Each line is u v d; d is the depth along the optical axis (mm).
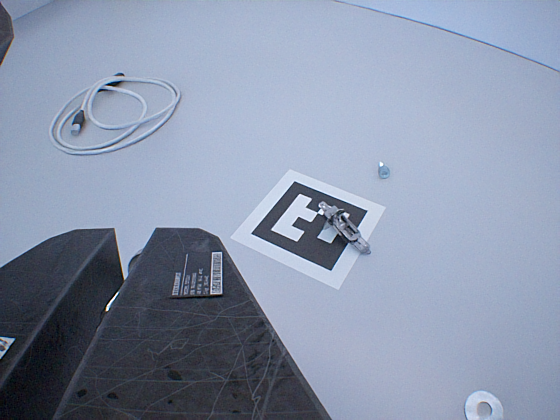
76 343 70
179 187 351
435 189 351
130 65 508
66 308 67
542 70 528
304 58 513
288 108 433
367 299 278
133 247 307
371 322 266
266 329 60
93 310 79
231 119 419
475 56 540
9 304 63
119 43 560
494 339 253
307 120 418
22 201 339
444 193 348
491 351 248
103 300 84
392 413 223
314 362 247
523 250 305
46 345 59
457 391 231
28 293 66
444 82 481
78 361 70
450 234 317
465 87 475
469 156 383
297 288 284
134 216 328
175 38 562
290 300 277
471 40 580
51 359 60
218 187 351
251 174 362
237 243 310
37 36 610
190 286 70
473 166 373
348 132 405
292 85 466
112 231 92
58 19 659
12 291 67
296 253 304
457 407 223
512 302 272
